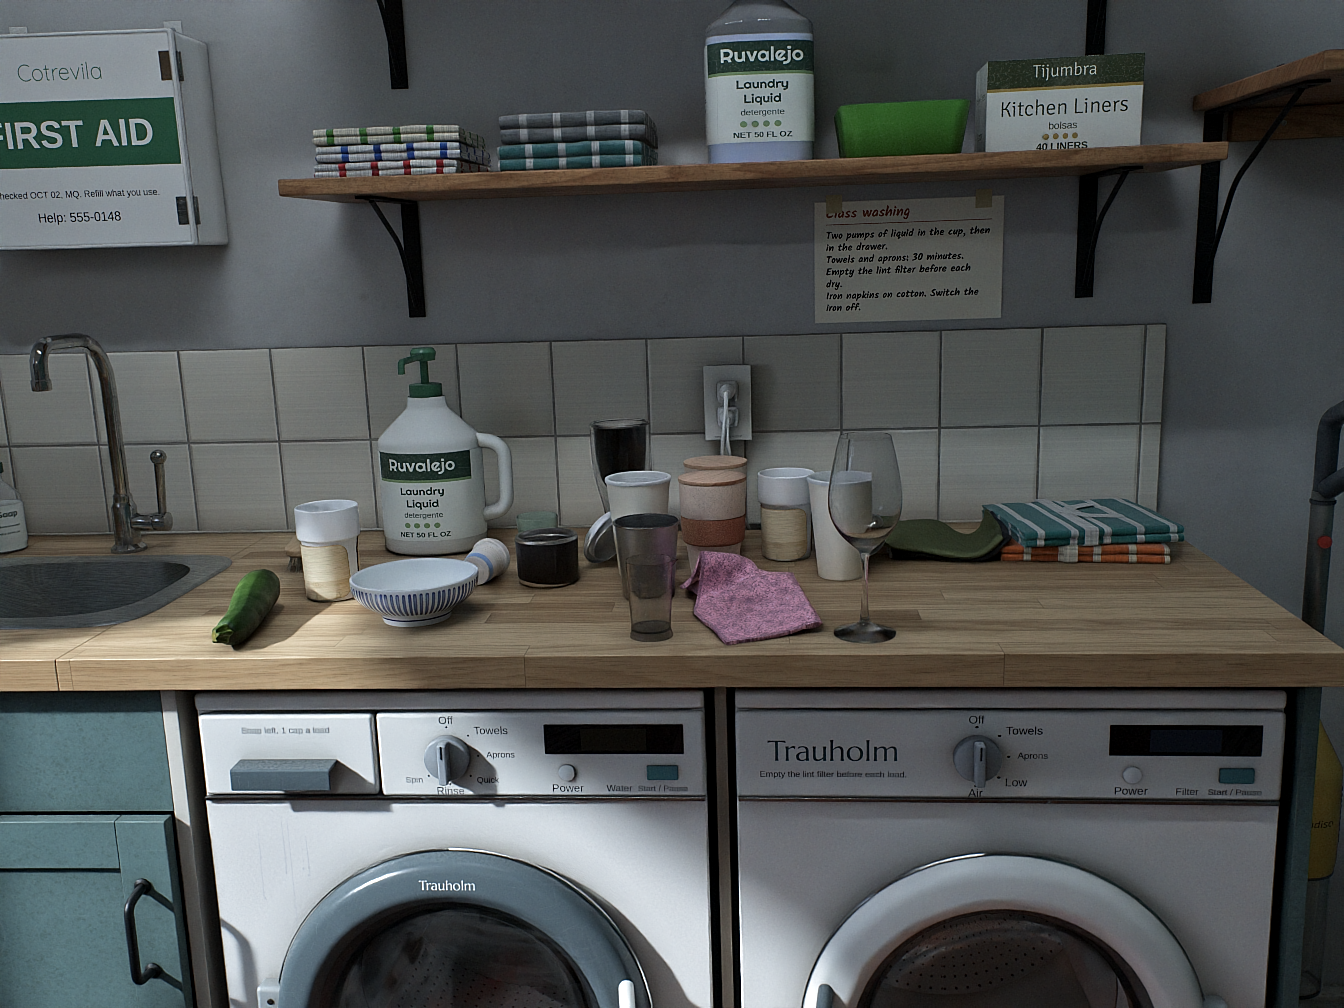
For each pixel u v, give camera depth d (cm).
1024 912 137.1
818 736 137.7
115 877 146.8
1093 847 138.3
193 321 195.5
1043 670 130.8
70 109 178.2
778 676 133.3
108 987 150.0
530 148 162.9
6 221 182.4
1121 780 136.0
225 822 146.1
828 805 139.7
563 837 143.1
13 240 182.9
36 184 180.9
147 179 179.5
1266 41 175.0
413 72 184.8
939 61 178.8
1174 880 138.4
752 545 181.4
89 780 145.7
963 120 159.8
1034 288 184.5
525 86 184.0
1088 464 188.5
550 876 142.2
